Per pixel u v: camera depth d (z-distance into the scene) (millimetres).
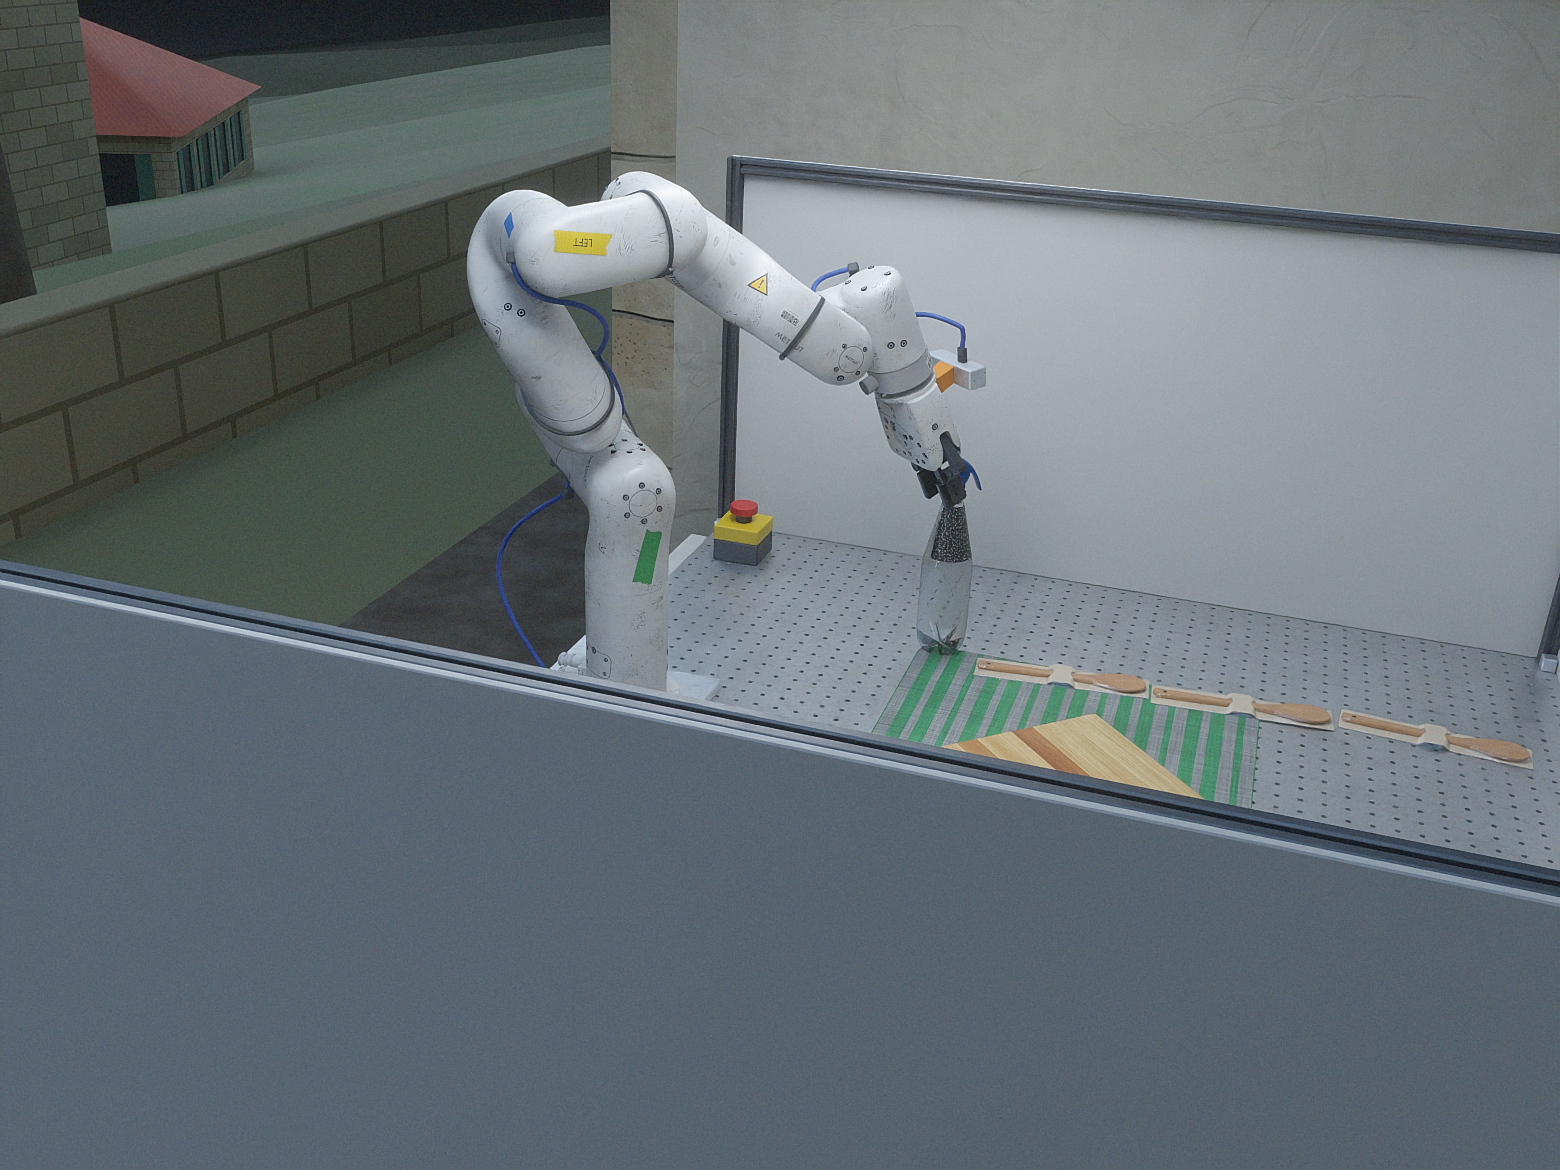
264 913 788
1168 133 2302
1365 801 1677
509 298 1540
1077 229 2005
